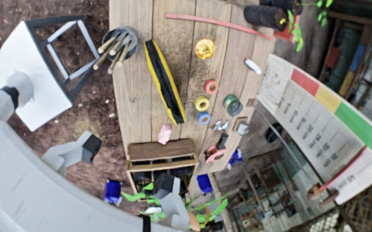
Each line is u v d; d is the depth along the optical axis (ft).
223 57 1.789
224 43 1.670
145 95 1.986
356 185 0.383
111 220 0.178
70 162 0.287
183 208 0.283
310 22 3.477
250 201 10.850
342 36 2.938
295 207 6.611
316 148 0.988
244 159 8.959
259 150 8.730
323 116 0.915
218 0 1.316
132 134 2.370
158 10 1.360
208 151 2.858
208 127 2.523
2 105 0.913
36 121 1.814
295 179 7.508
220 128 2.501
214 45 1.679
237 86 2.094
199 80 1.958
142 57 1.675
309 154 1.086
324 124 0.898
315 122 1.035
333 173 0.684
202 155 3.013
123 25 1.409
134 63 1.704
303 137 1.220
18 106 1.229
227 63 1.847
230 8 1.378
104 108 5.040
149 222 0.204
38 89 1.524
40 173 0.167
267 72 1.891
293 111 1.414
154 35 1.535
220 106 2.280
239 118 2.451
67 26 2.658
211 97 2.152
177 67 1.811
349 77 2.759
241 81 2.048
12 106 1.090
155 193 0.328
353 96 2.758
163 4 1.322
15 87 1.144
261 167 11.008
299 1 0.790
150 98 2.026
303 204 5.920
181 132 2.493
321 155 0.898
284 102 1.584
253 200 10.444
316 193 0.770
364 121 0.407
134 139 2.443
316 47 4.287
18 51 1.131
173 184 0.334
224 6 1.364
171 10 1.375
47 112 1.763
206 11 1.404
